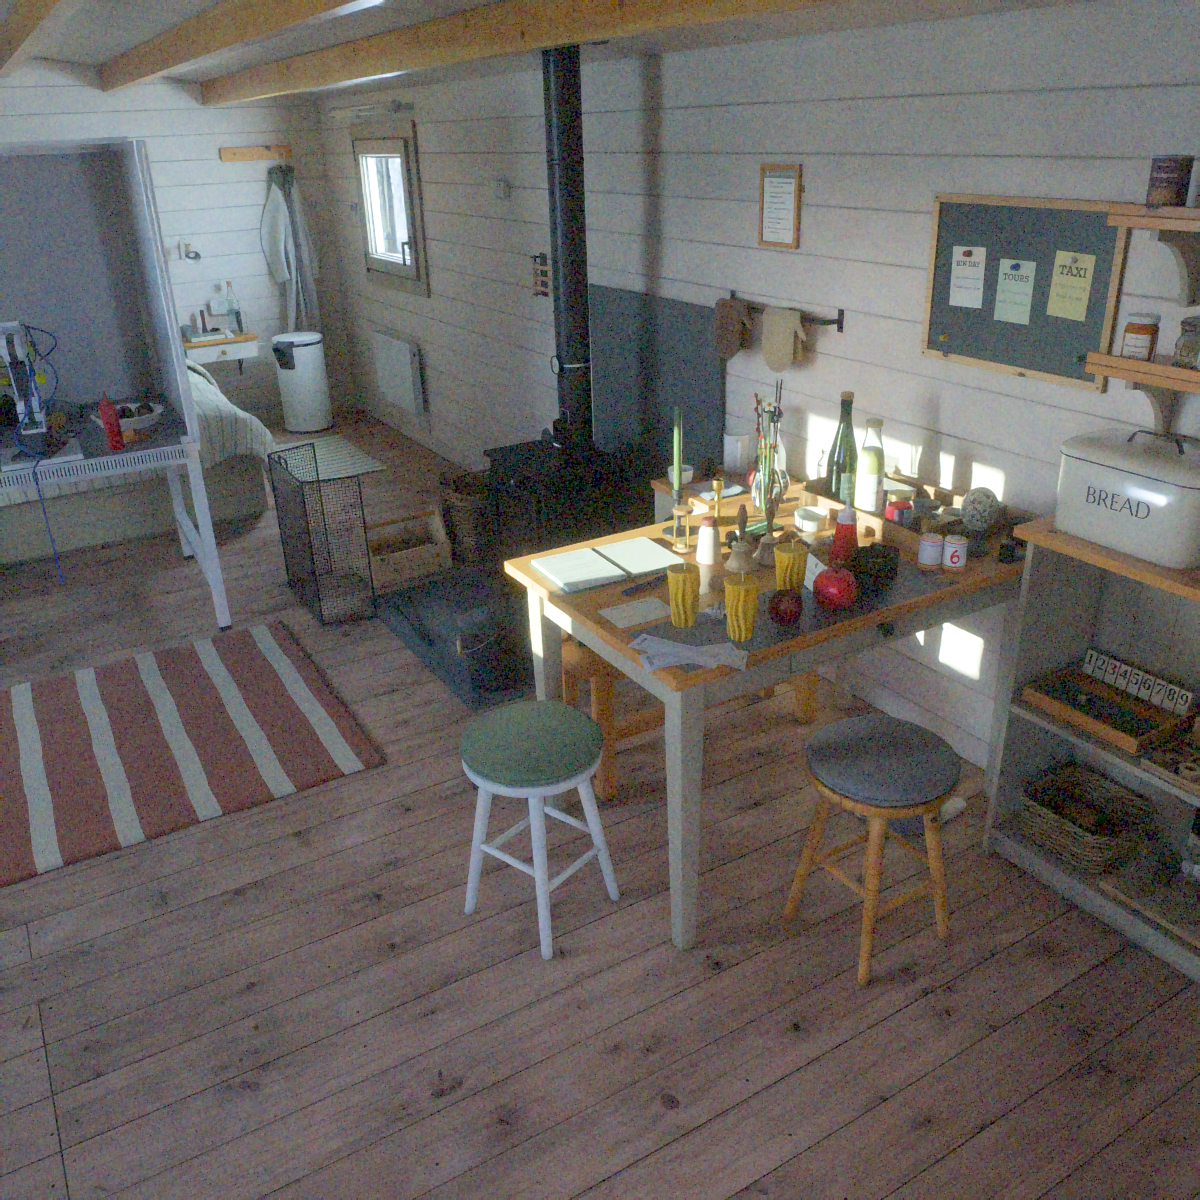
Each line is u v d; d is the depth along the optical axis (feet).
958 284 8.829
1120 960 7.647
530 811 7.574
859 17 8.662
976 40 8.137
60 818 9.646
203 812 9.658
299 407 21.783
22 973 7.853
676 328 12.383
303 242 21.855
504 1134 6.484
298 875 8.841
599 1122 6.544
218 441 16.366
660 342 12.738
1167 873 8.073
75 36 15.414
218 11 11.473
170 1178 6.247
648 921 8.208
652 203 12.352
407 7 10.546
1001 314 8.533
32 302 13.606
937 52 8.472
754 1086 6.756
